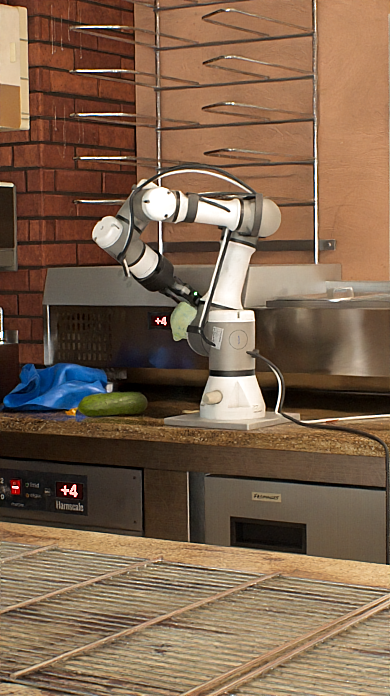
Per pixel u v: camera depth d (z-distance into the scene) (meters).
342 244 3.509
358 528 2.644
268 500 2.737
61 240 3.555
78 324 3.374
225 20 3.638
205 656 1.154
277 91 3.574
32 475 3.030
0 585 1.415
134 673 1.115
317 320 3.030
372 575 1.437
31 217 3.504
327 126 3.509
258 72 3.598
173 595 1.358
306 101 3.534
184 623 1.262
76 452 2.973
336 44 3.483
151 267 2.957
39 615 1.297
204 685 1.059
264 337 3.099
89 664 1.141
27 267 3.521
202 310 2.958
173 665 1.135
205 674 1.104
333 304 3.049
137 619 1.276
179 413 3.052
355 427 2.776
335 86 3.491
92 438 2.949
